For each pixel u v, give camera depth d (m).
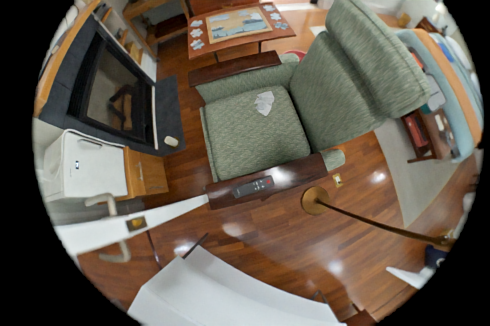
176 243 1.013
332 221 1.072
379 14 2.043
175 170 1.205
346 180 1.172
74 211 0.445
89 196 0.406
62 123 0.372
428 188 1.092
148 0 0.887
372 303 0.737
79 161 0.406
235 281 0.651
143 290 0.291
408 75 0.284
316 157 0.621
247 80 0.854
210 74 0.752
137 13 0.918
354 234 1.025
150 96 1.376
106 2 0.656
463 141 0.697
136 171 0.794
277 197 1.144
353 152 1.244
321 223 1.071
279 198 1.141
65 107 0.396
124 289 0.769
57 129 0.351
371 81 0.402
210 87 0.814
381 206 1.085
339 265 0.942
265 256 0.997
